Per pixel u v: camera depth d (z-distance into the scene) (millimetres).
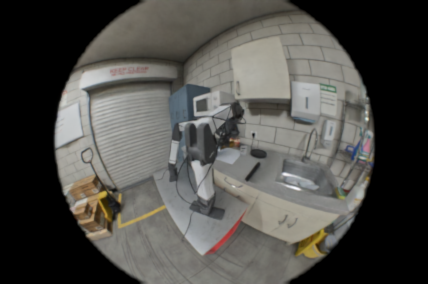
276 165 605
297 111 503
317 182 380
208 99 863
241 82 637
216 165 696
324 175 315
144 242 350
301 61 325
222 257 362
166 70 1171
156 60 1092
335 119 275
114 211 490
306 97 400
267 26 288
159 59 1127
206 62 1126
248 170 600
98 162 662
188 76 1573
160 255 273
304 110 451
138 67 767
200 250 167
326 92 274
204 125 212
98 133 639
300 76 415
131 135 1194
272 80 457
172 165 617
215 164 711
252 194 536
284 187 376
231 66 888
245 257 325
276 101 623
